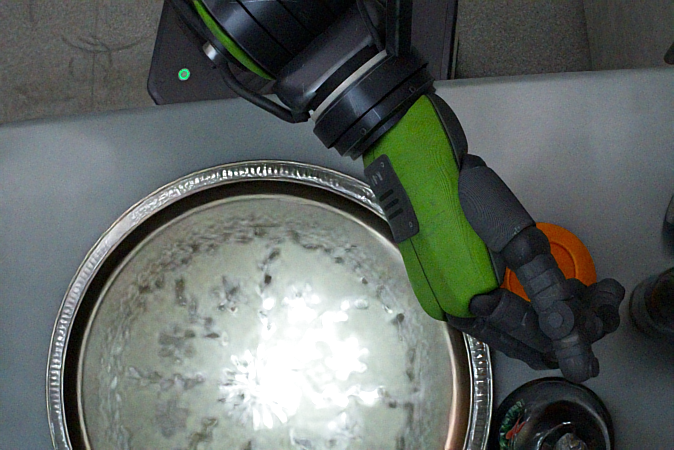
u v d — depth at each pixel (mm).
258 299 510
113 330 520
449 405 482
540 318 330
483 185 342
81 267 523
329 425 490
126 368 514
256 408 498
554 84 510
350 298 502
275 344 504
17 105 1577
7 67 1598
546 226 450
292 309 506
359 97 349
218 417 500
